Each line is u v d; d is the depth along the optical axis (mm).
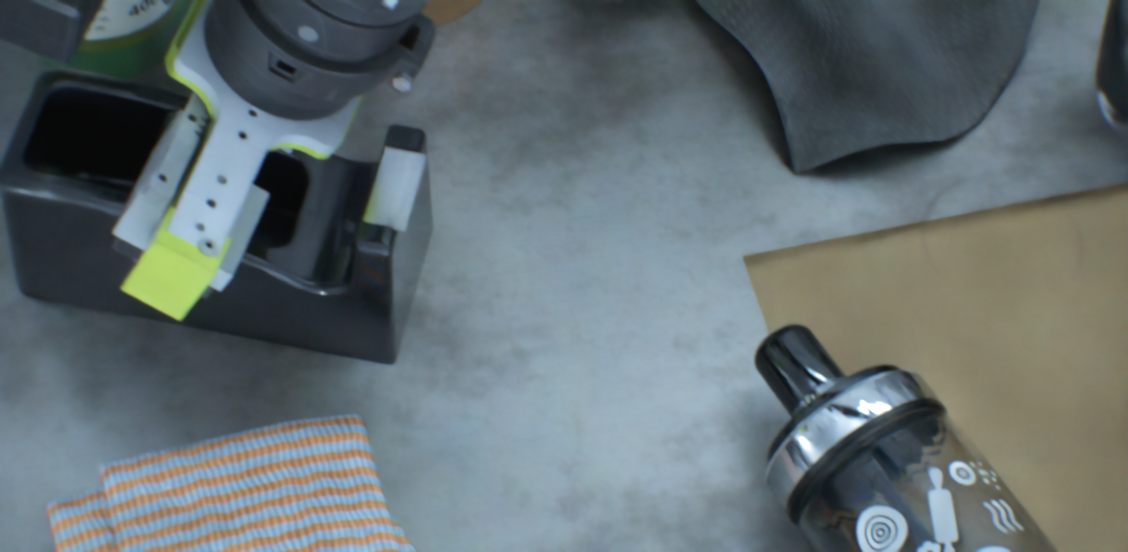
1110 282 856
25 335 826
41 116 802
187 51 722
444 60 904
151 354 824
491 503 795
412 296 836
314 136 731
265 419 811
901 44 877
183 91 890
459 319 837
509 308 840
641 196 870
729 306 844
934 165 884
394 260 780
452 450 806
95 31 861
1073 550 793
